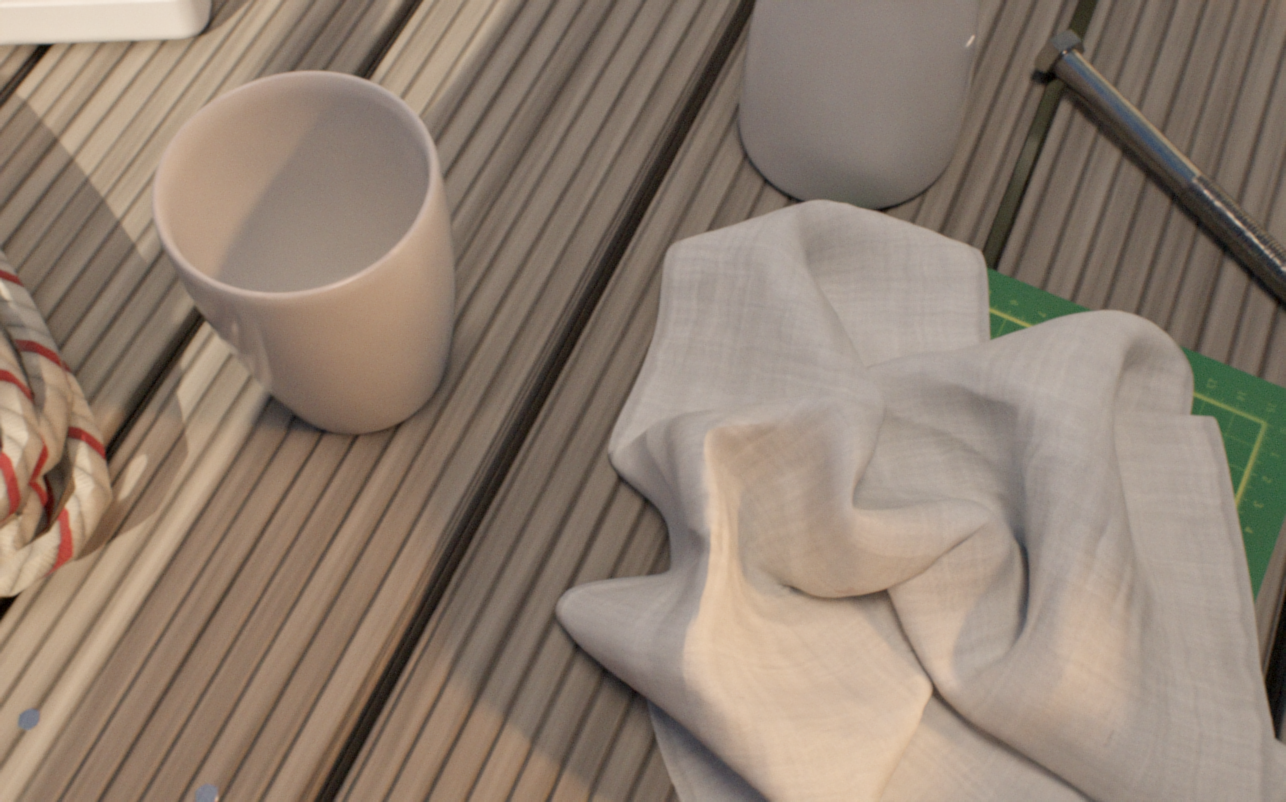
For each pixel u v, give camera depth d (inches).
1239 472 17.88
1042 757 15.77
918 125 18.62
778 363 17.69
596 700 16.73
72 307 19.56
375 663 17.05
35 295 19.67
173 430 18.62
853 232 18.86
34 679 17.02
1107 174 20.29
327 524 17.93
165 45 21.86
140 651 17.16
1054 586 15.74
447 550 17.96
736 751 14.76
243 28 21.99
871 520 15.65
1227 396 18.41
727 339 18.22
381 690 17.44
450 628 17.20
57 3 20.81
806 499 16.29
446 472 18.24
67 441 17.43
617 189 20.38
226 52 21.76
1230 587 17.07
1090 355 17.02
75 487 18.47
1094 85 20.40
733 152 20.63
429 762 16.42
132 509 18.08
